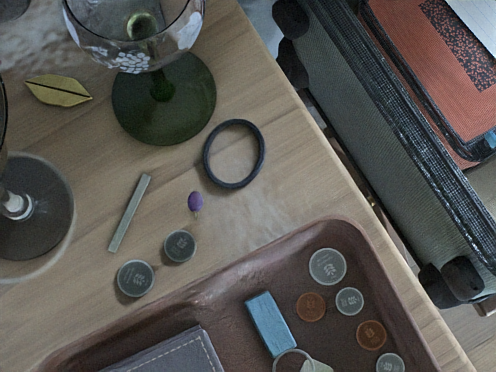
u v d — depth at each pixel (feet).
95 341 1.649
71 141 1.811
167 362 1.637
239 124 1.816
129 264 1.744
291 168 1.793
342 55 2.299
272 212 1.772
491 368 4.443
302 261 1.735
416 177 2.327
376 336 1.694
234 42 1.858
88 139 1.812
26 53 1.857
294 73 2.805
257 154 1.800
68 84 1.824
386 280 1.642
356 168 2.863
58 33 1.867
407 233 2.761
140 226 1.768
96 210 1.776
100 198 1.782
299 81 2.847
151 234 1.764
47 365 1.617
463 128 2.510
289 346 1.680
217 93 1.832
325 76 2.617
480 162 2.744
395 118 2.254
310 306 1.709
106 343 1.684
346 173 1.794
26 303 1.734
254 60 1.848
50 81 1.826
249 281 1.724
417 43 2.549
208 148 1.794
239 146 1.805
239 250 1.754
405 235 2.799
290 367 1.687
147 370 1.634
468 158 2.500
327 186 1.783
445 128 2.520
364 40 2.289
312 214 1.770
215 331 1.705
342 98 2.578
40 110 1.827
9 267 1.751
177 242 1.753
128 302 1.732
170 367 1.635
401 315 1.643
